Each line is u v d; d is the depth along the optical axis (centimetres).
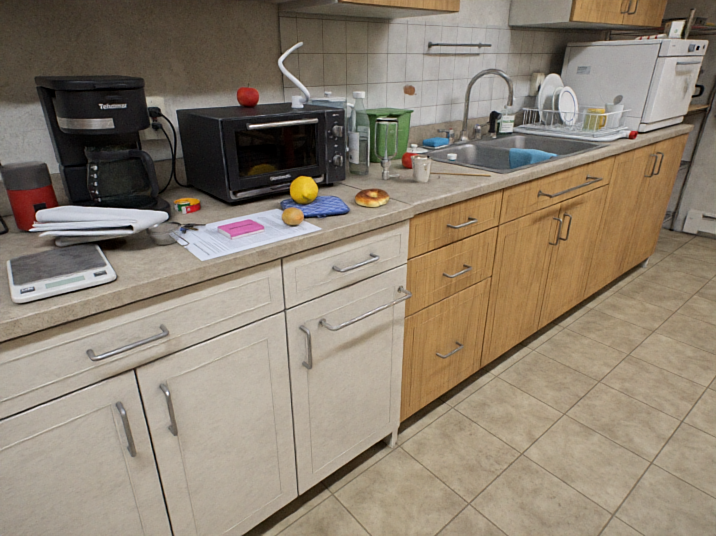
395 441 167.5
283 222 113.9
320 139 134.7
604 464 159.2
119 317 84.6
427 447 165.7
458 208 145.1
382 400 148.6
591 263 234.9
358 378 136.8
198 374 99.6
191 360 97.3
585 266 230.8
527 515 141.6
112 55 125.2
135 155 105.8
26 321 73.7
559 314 228.2
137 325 87.3
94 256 90.2
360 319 120.8
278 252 101.5
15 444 79.8
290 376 118.4
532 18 219.7
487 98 236.2
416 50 194.6
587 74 250.3
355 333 129.5
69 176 112.6
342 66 173.0
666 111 245.2
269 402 116.0
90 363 83.8
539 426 175.2
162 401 95.9
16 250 97.8
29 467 82.7
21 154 119.1
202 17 136.9
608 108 236.6
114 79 97.2
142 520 101.8
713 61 327.8
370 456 162.0
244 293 100.8
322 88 170.2
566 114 240.2
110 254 95.7
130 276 86.1
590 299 266.5
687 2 330.3
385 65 186.2
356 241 118.4
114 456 92.7
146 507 101.6
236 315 101.1
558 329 237.3
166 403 96.7
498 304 182.9
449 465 158.5
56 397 82.1
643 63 230.0
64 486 88.0
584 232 216.6
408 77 196.4
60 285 79.5
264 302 105.2
